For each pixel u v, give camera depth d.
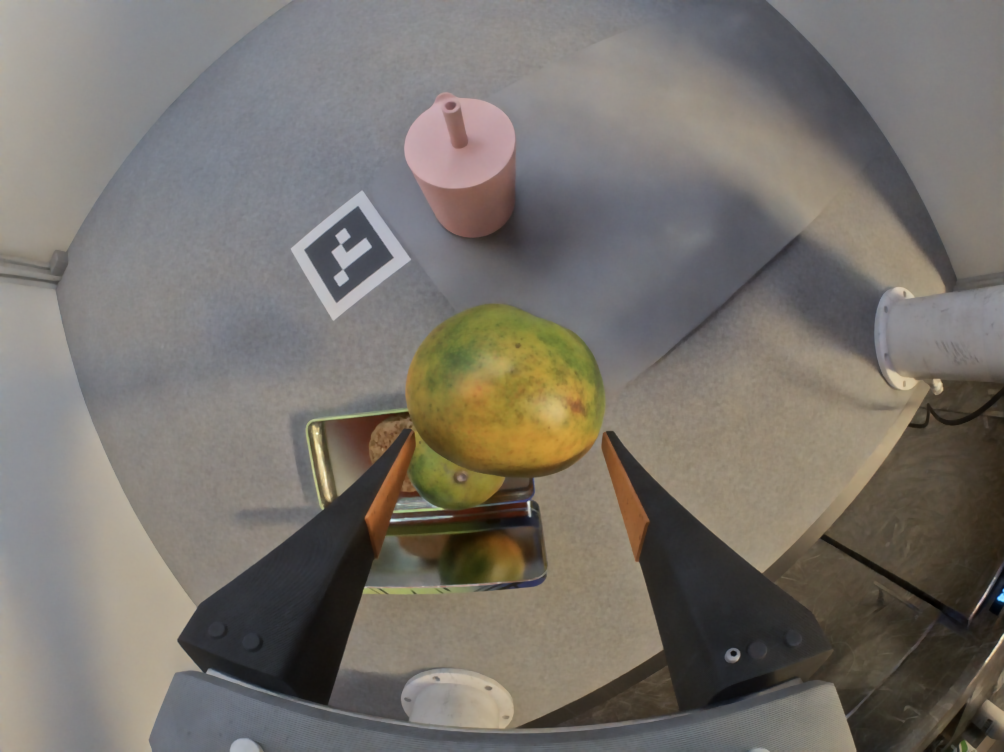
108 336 0.349
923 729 0.187
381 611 0.348
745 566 0.080
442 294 0.337
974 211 0.227
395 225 0.332
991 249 0.223
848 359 0.328
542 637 0.345
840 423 0.330
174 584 0.348
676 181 0.324
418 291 0.337
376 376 0.341
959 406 0.668
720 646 0.059
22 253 0.260
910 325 0.275
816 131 0.315
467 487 0.276
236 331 0.343
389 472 0.131
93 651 0.178
